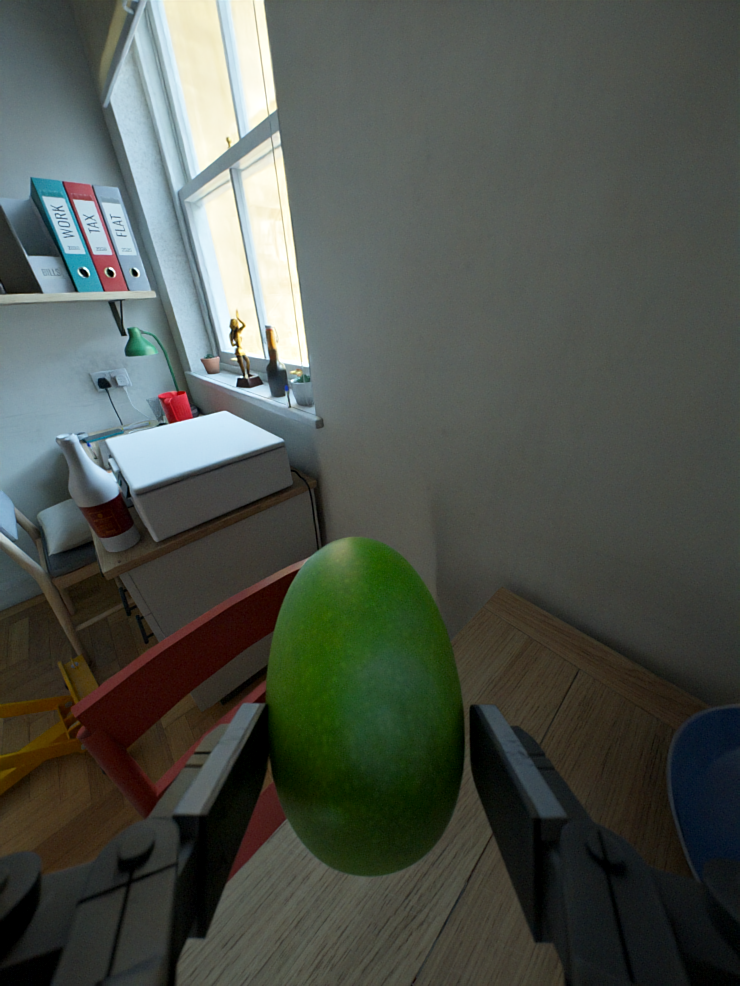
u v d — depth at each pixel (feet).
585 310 1.293
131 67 3.822
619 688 1.482
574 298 1.305
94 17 3.230
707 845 0.994
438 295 1.725
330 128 1.821
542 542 1.819
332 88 1.723
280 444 2.998
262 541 3.253
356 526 3.289
